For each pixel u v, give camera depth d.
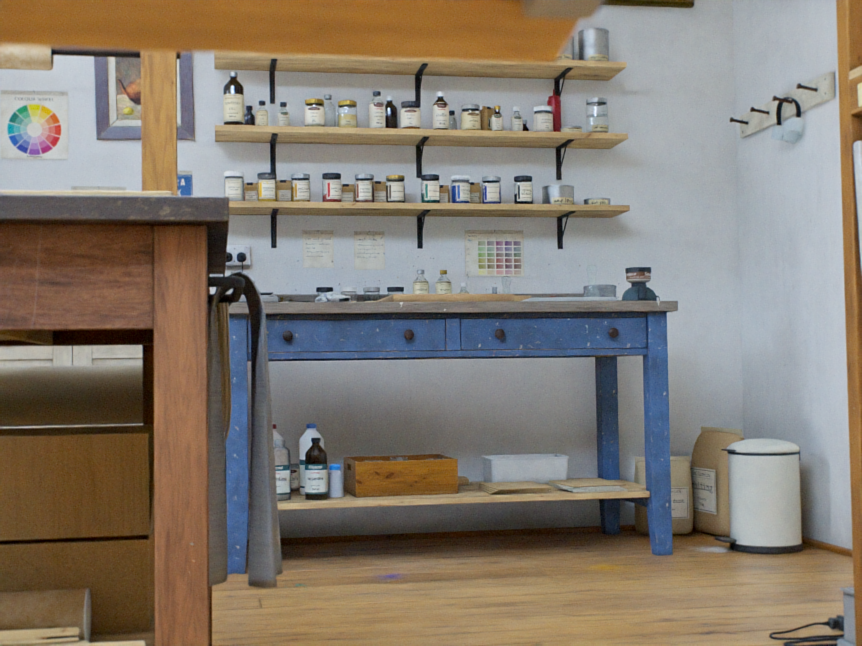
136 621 2.023
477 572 3.920
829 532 4.305
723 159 5.043
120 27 0.499
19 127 4.549
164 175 2.473
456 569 3.986
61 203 1.584
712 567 3.950
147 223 1.628
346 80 4.778
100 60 4.582
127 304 1.629
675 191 5.000
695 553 4.255
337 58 4.551
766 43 4.771
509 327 4.170
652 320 4.250
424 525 4.752
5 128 4.540
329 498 4.159
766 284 4.783
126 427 2.374
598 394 4.807
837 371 4.241
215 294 1.776
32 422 2.526
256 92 4.714
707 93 5.044
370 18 0.503
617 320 4.240
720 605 3.318
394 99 4.809
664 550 4.218
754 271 4.889
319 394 4.703
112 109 4.597
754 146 4.882
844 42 2.501
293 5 0.489
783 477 4.232
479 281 4.836
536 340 4.185
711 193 5.027
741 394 5.008
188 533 1.621
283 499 4.105
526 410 4.845
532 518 4.830
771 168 4.733
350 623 3.150
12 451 1.991
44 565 2.001
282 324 4.034
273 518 1.860
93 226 1.626
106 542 2.020
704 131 5.034
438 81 4.844
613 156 4.959
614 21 4.987
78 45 0.512
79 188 4.577
